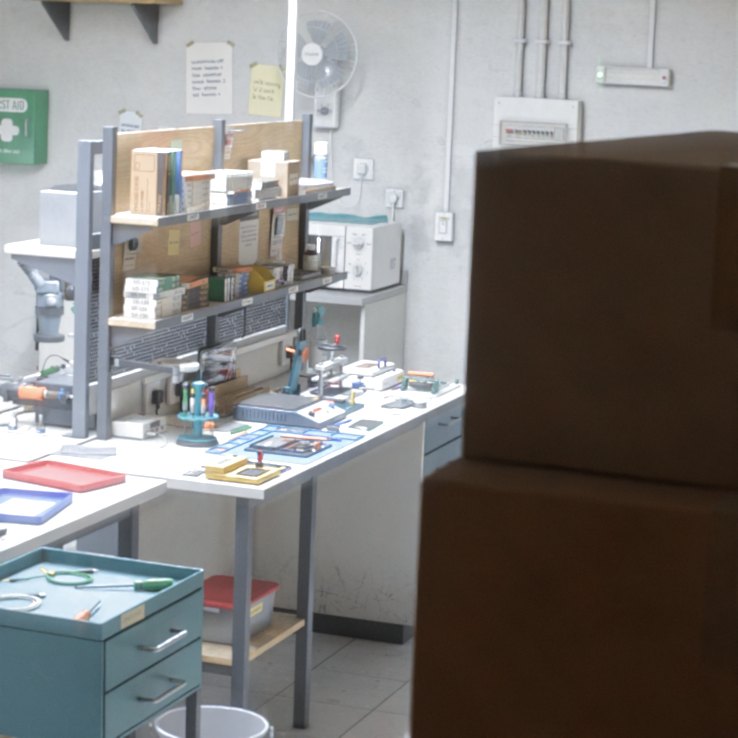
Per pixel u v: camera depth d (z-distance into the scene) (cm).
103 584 432.7
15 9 912.1
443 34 848.0
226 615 552.8
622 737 64.7
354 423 619.3
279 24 871.3
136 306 579.1
